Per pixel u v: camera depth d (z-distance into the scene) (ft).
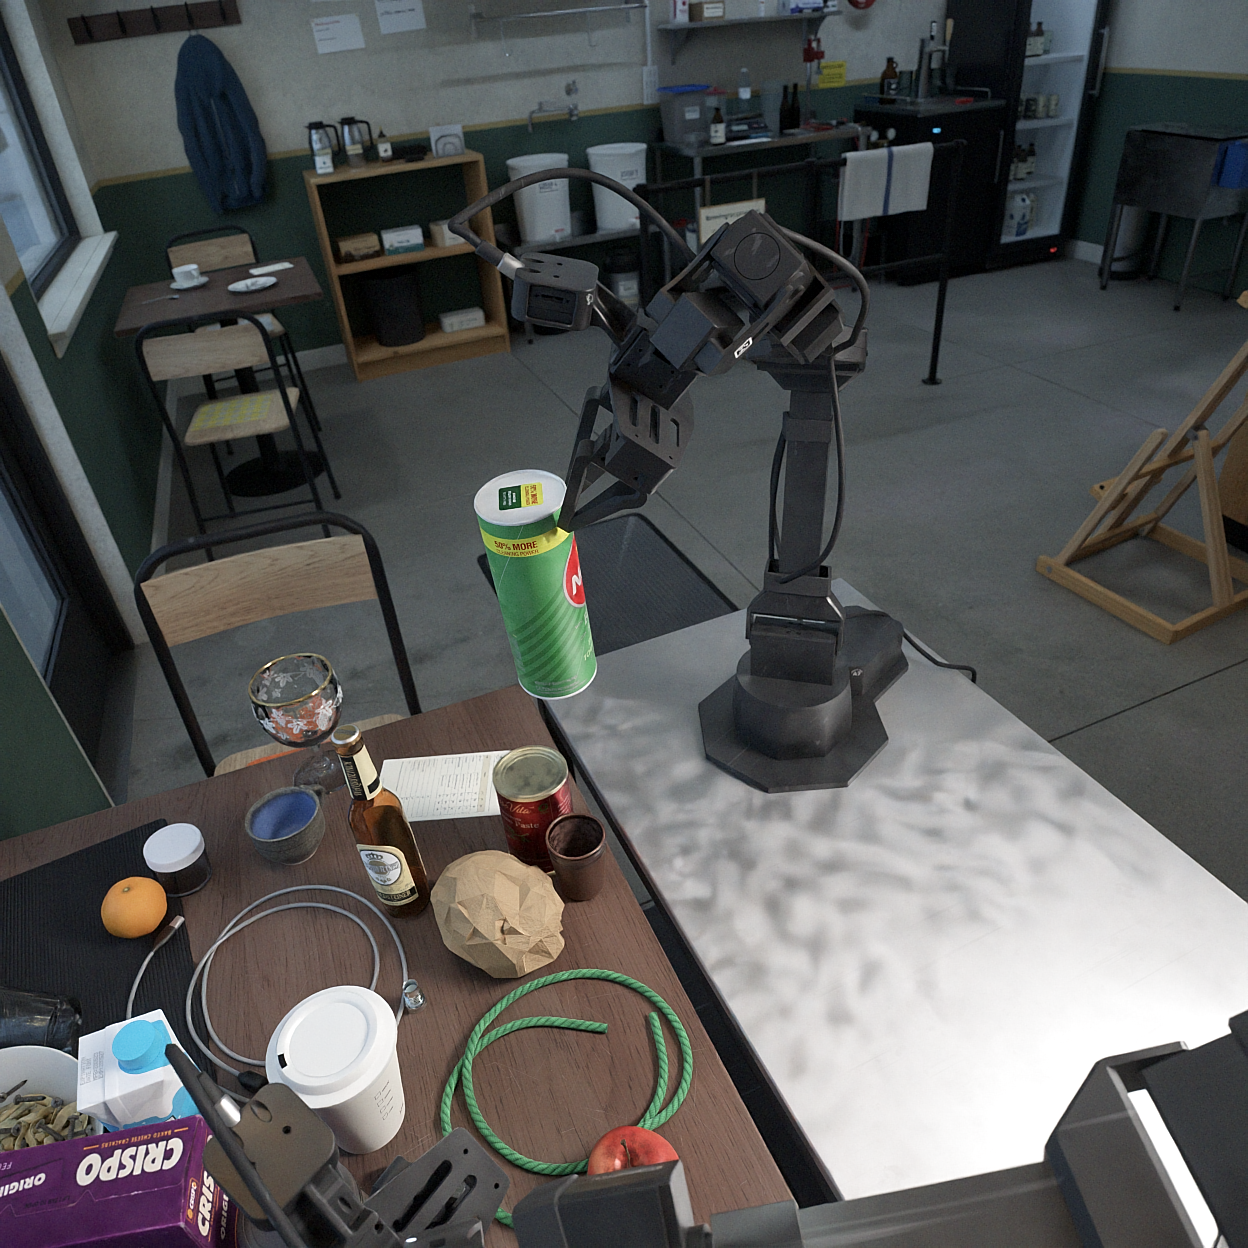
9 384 6.994
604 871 2.793
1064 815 2.888
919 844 2.844
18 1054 2.285
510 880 2.614
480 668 7.873
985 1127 2.112
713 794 3.099
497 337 15.056
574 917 2.760
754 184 10.077
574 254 16.029
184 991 2.625
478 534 9.905
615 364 1.773
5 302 6.787
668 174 15.913
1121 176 14.600
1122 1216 0.965
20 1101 2.208
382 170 13.002
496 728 3.524
